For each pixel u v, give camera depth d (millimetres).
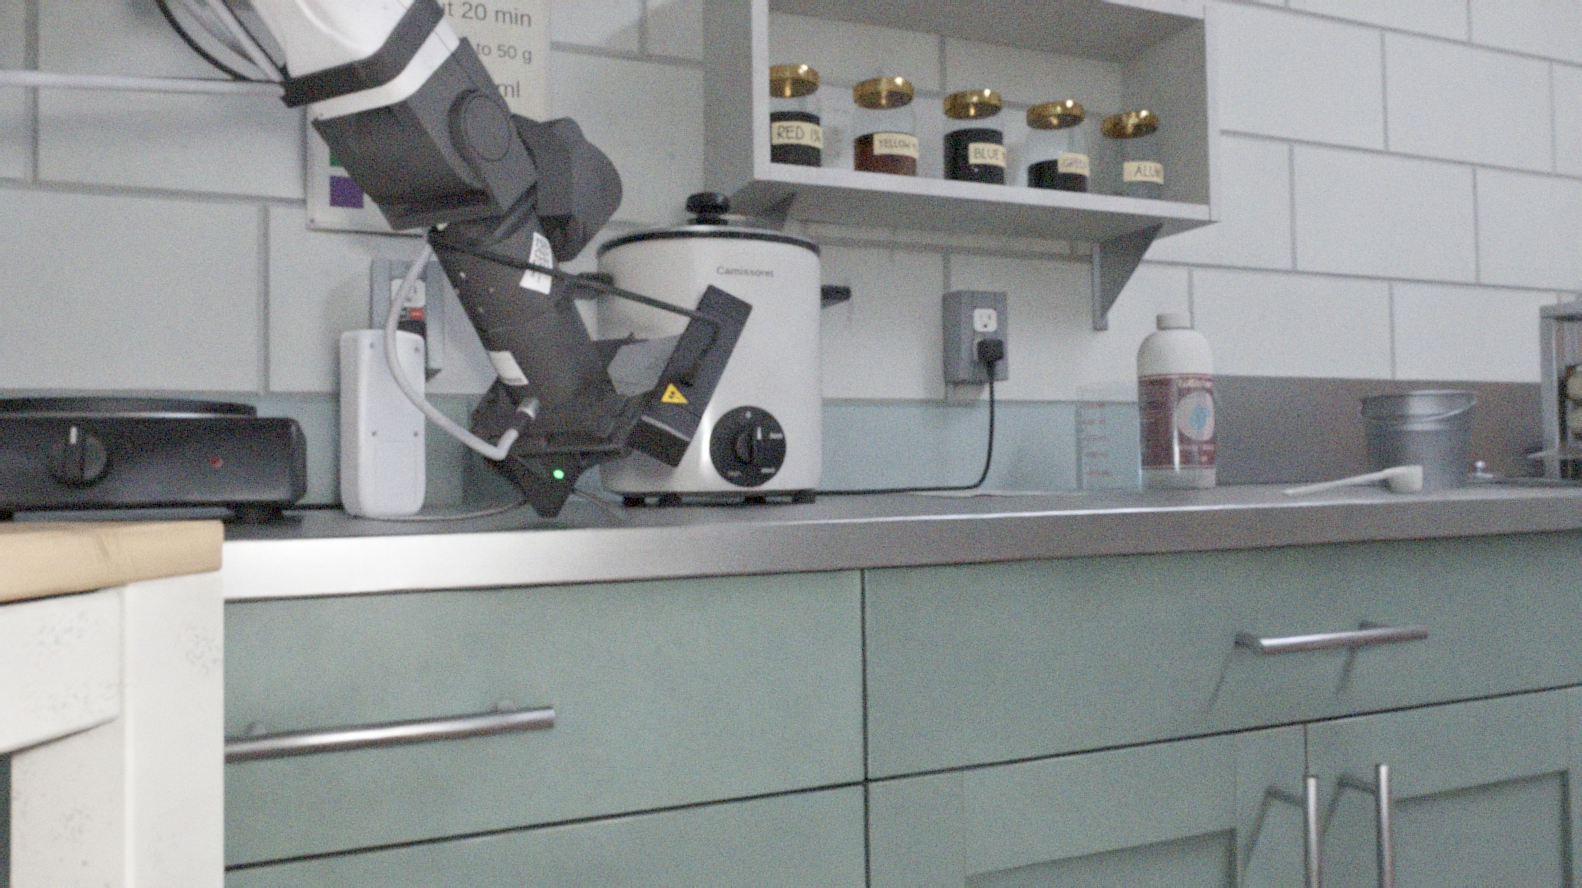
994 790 768
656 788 677
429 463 1228
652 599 680
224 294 1156
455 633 636
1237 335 1677
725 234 985
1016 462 1519
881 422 1443
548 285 611
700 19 1367
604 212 659
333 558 592
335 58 515
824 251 1420
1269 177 1712
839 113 1435
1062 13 1427
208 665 348
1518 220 1927
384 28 516
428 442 1228
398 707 623
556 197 618
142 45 1135
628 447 643
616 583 672
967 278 1500
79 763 319
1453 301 1859
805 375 1028
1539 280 1943
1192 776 834
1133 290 1605
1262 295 1699
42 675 290
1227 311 1671
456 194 575
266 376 1171
